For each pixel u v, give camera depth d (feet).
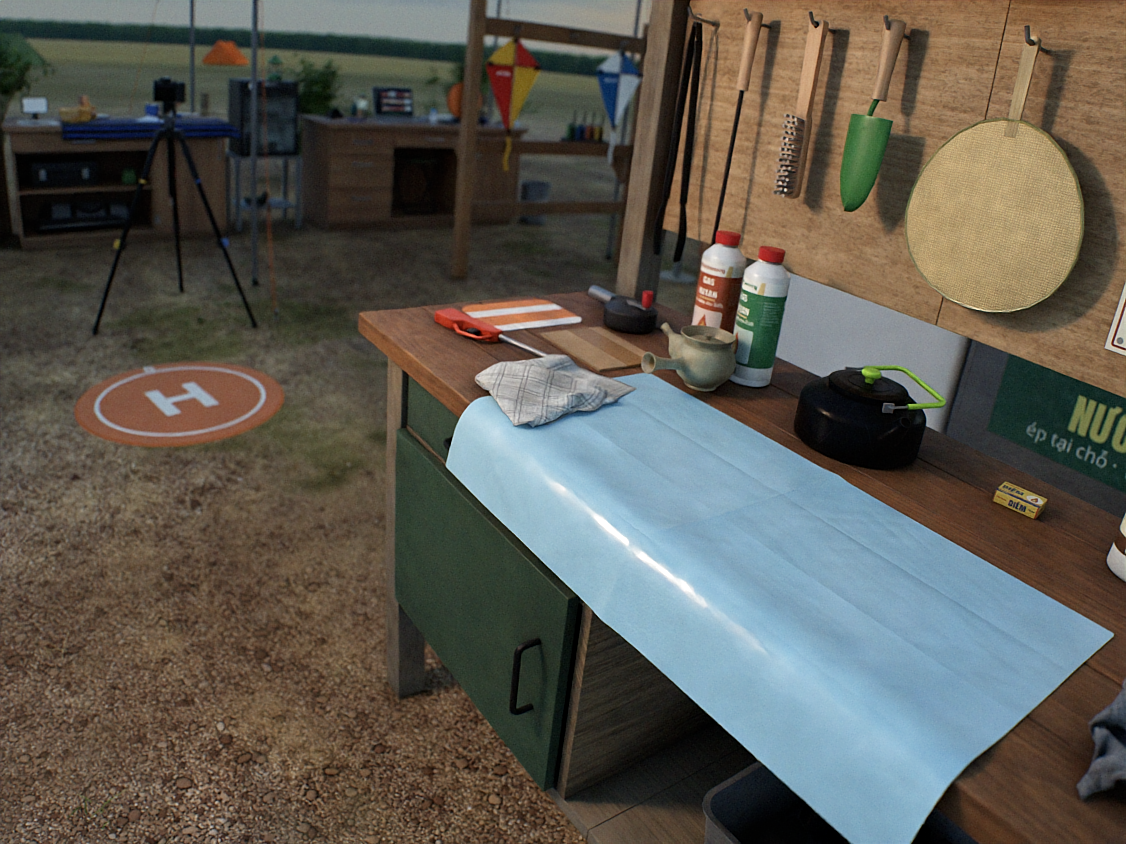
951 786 1.777
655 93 4.870
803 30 4.049
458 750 5.051
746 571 2.532
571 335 4.545
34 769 4.373
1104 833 1.636
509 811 4.638
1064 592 2.566
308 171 19.122
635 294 5.315
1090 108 2.948
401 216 19.703
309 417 9.392
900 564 2.659
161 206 16.038
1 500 6.938
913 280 3.755
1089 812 1.690
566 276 16.803
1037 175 3.040
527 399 3.550
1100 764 1.729
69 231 15.573
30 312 11.669
